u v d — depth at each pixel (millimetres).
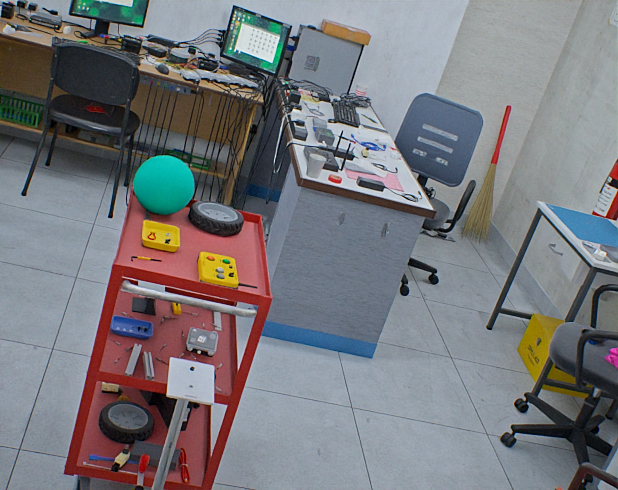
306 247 3626
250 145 5267
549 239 4121
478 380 3992
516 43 5510
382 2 4981
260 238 2633
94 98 4220
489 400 3848
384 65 5136
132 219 2502
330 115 4581
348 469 3082
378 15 5010
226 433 2397
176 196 2506
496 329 4580
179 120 5066
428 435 3440
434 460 3292
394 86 5195
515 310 4899
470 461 3357
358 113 4815
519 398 3844
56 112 4342
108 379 2294
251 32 4862
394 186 3722
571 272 3851
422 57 5136
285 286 3694
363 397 3560
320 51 4912
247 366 2313
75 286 3703
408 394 3689
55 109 4355
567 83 5371
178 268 2300
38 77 4889
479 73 5570
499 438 3577
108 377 2292
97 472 2417
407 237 3649
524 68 5583
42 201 4390
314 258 3651
